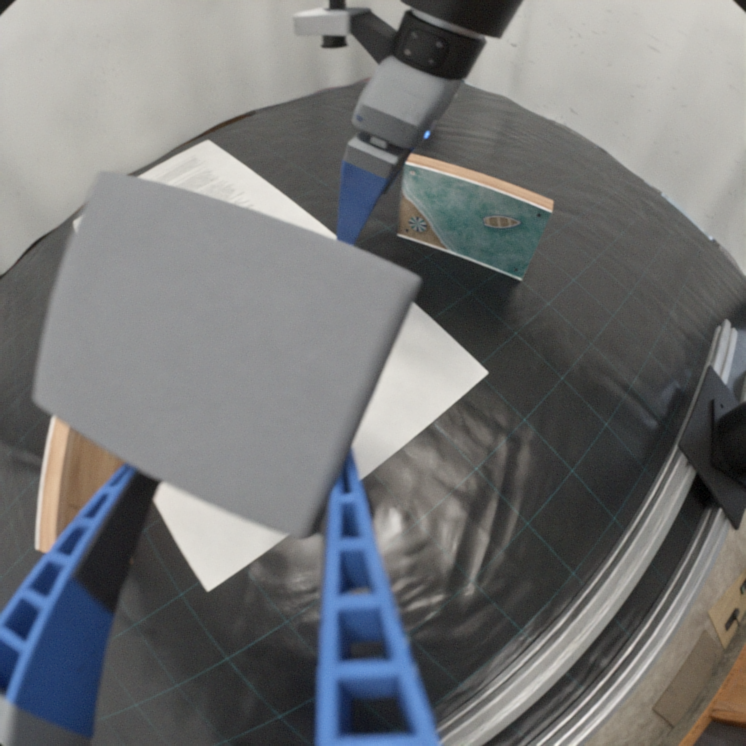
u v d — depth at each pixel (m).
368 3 0.504
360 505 0.077
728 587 0.788
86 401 0.070
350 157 0.174
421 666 0.211
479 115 0.597
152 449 0.073
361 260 0.071
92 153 0.427
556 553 0.249
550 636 0.207
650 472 0.276
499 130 0.565
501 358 0.330
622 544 0.237
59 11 0.140
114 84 0.344
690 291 0.392
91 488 0.204
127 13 0.241
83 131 0.378
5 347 0.335
